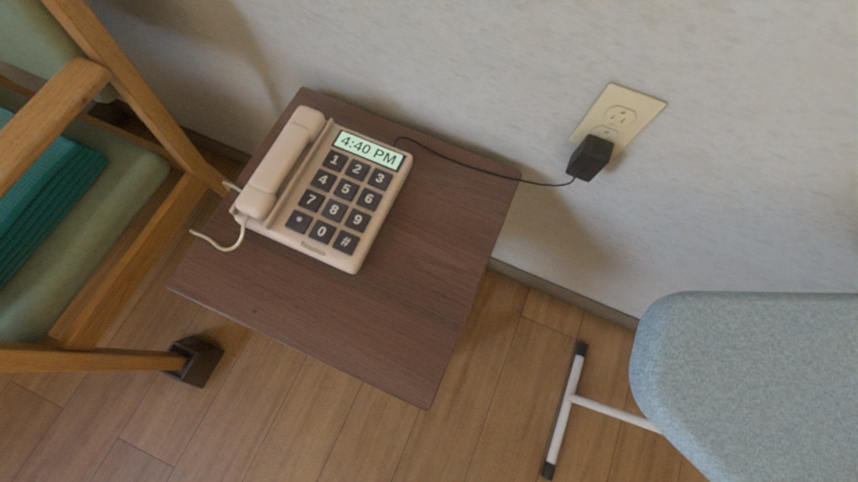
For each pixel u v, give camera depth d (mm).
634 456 1015
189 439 990
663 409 238
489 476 987
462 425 1025
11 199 562
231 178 1247
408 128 629
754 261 608
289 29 575
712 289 739
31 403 1005
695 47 358
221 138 1141
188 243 1168
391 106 642
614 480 995
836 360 250
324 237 516
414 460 993
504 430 1025
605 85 435
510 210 794
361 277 541
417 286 540
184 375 950
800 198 462
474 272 550
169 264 1143
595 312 1123
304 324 517
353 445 1000
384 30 499
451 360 1081
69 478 952
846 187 423
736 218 539
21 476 949
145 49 830
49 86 479
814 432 235
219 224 560
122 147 679
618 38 381
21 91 792
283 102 785
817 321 259
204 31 674
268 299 526
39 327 601
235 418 1011
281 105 800
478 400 1048
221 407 1018
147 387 1028
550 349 1101
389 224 570
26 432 982
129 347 1060
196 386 1005
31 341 598
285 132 534
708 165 476
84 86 483
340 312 524
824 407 240
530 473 993
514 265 1071
